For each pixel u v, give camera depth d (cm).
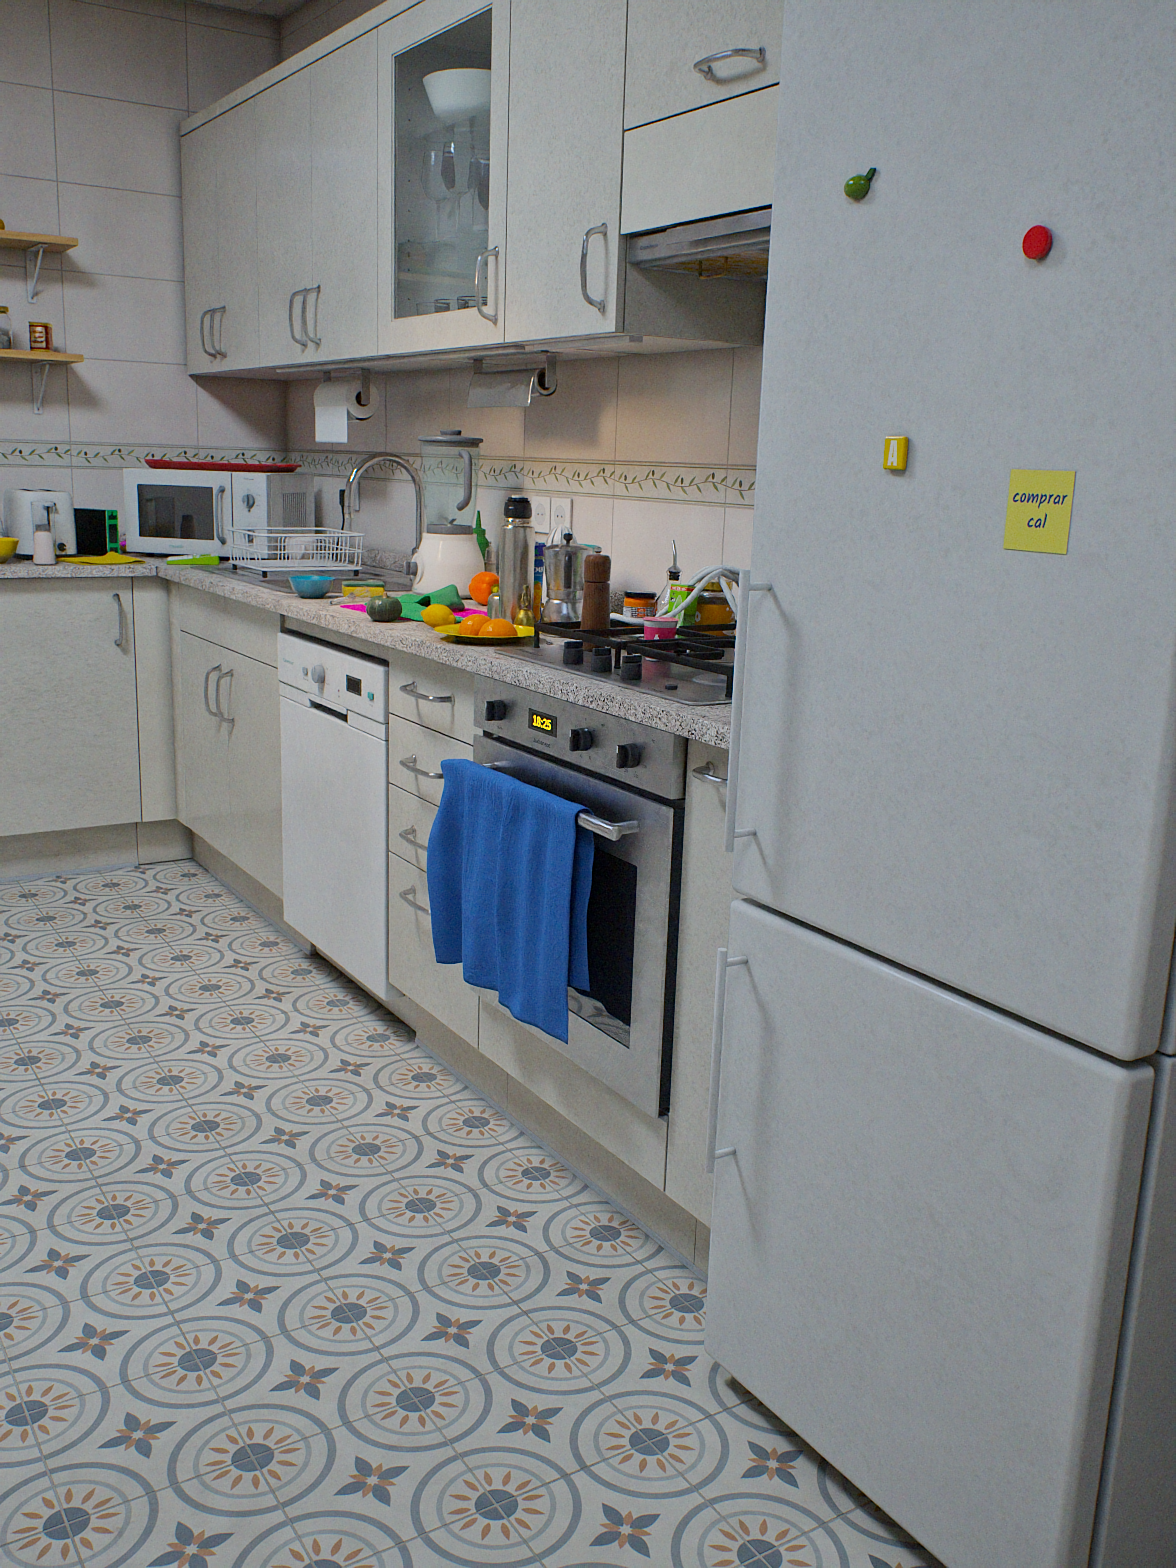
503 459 349.3
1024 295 131.3
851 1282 165.9
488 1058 274.0
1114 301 123.3
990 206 133.7
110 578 394.0
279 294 375.9
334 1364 195.3
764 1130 177.2
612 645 226.7
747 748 172.7
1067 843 133.2
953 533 141.5
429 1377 193.2
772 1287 179.0
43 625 387.2
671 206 229.4
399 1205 237.0
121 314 435.0
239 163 391.6
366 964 303.0
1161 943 128.6
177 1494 170.1
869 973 158.1
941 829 146.7
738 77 212.2
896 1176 157.6
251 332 396.4
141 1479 172.4
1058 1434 141.2
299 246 361.2
